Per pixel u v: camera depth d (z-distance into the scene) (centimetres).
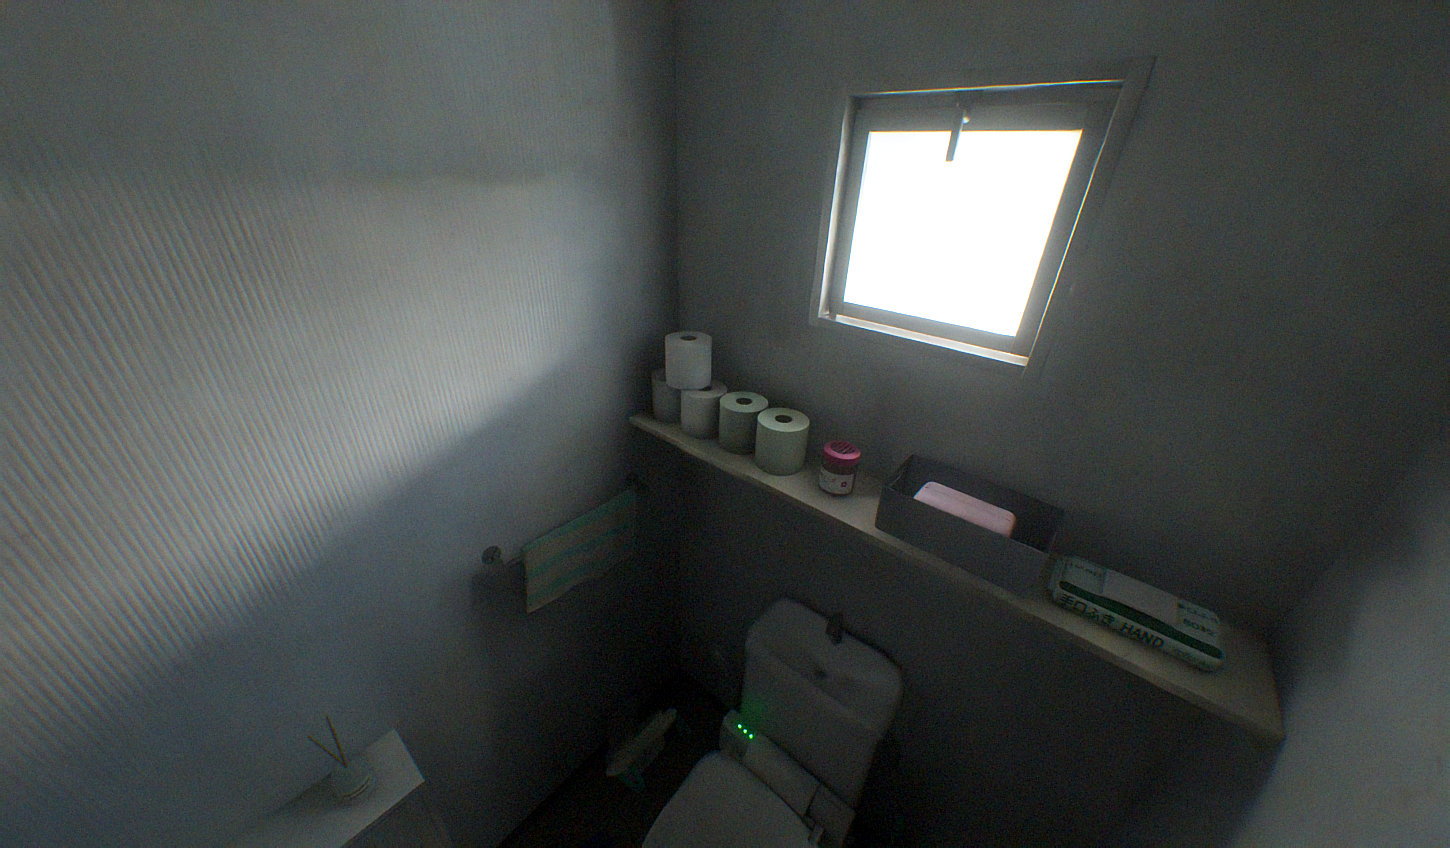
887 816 146.8
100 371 59.0
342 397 79.0
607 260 109.3
